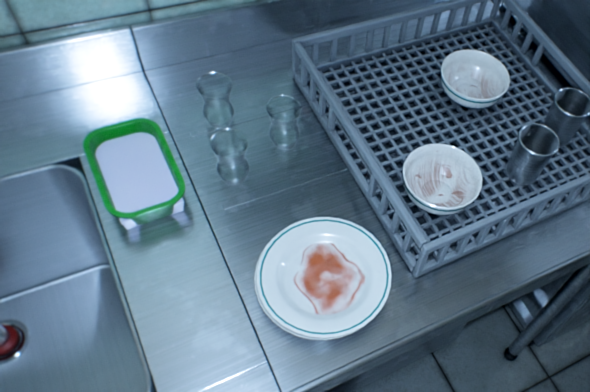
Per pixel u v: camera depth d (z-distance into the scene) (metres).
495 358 1.859
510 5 1.278
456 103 1.200
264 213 1.001
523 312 1.706
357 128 1.121
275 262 0.926
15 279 1.164
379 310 0.902
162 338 0.860
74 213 1.096
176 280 0.911
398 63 1.237
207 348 0.862
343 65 1.208
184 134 1.064
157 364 0.839
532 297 1.713
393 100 1.193
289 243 0.948
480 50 1.303
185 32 1.107
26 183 0.989
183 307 0.890
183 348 0.856
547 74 1.310
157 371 0.834
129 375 1.147
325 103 1.087
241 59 1.187
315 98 1.126
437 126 1.157
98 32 1.031
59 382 1.121
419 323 0.936
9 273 1.142
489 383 1.812
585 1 1.169
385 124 1.154
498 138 1.182
